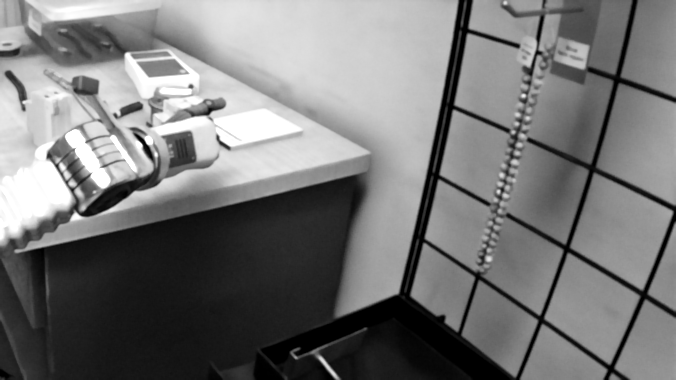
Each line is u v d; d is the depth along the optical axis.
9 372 1.519
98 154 0.567
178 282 0.828
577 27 0.433
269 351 0.593
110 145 0.578
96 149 0.570
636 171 0.496
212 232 0.811
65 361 0.828
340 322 0.615
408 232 0.801
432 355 0.589
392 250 0.835
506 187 0.470
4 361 1.555
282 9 0.988
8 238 0.556
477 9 0.647
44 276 0.772
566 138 0.566
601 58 0.517
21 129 0.971
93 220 0.729
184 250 0.809
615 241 0.524
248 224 0.823
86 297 0.795
